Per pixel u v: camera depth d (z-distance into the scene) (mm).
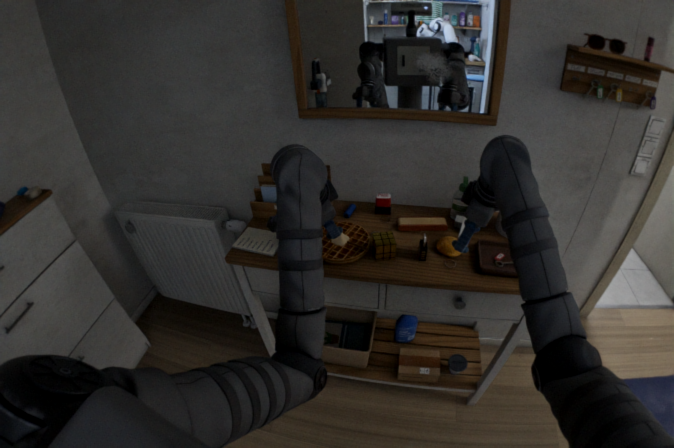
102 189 1434
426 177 991
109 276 1511
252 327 1646
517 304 770
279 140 1037
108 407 106
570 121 752
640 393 1003
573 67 652
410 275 799
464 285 753
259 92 946
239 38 849
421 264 828
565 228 958
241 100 976
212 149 1121
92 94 1085
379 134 943
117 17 861
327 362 1273
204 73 942
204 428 243
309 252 478
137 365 1452
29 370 145
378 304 922
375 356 1287
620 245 1141
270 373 367
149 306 1802
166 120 1087
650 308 1368
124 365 1333
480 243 856
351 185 1078
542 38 650
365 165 1019
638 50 566
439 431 1120
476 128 852
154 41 899
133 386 212
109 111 1120
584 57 627
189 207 1273
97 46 943
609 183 814
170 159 1199
